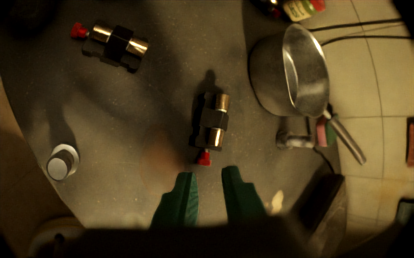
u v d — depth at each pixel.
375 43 0.270
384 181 0.380
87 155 0.188
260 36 0.318
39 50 0.155
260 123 0.312
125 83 0.209
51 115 0.167
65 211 0.817
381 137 0.353
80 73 0.183
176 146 0.240
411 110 0.254
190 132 0.250
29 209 0.704
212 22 0.267
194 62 0.253
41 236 0.589
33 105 0.156
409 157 0.281
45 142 0.164
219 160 0.272
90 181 0.188
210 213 0.265
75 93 0.181
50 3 0.134
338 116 0.422
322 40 0.374
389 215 0.385
